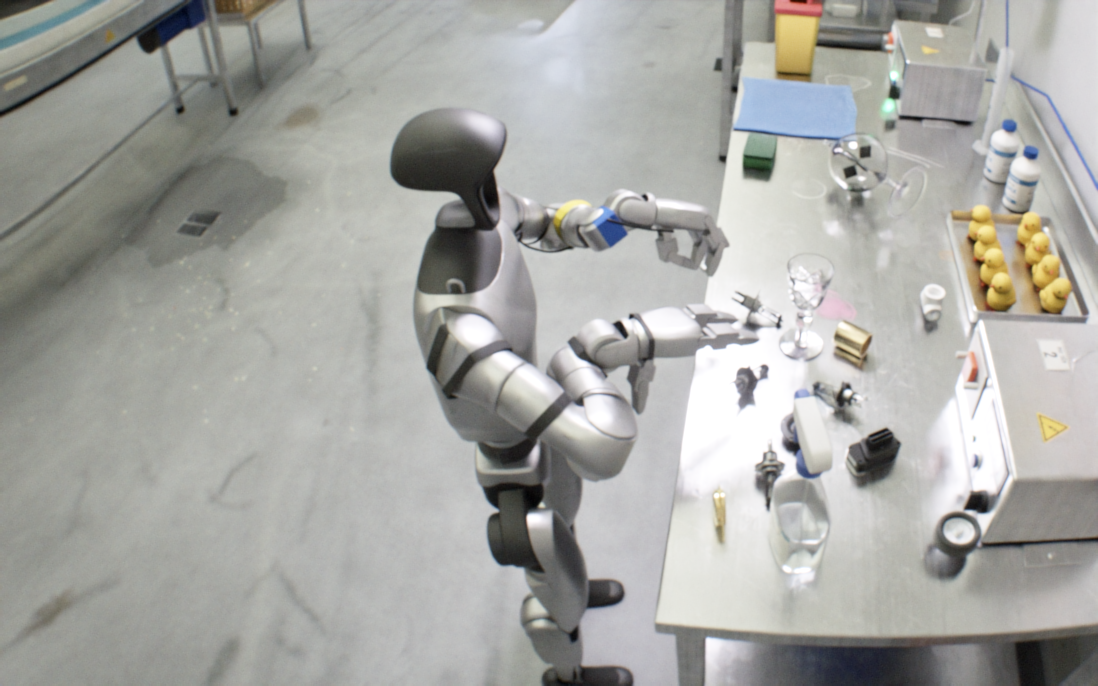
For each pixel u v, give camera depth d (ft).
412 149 2.605
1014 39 7.048
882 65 6.957
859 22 8.601
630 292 8.469
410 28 14.852
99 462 5.590
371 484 6.035
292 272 8.346
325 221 9.245
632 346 3.017
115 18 8.269
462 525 5.816
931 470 3.263
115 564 4.802
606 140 11.244
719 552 2.894
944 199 5.129
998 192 5.231
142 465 5.665
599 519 6.010
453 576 5.387
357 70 13.131
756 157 5.306
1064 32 5.709
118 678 4.132
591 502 6.149
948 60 5.899
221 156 10.480
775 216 4.888
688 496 3.124
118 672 4.162
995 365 3.155
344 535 5.537
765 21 15.544
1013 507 2.743
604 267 8.811
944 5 10.278
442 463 6.339
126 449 5.776
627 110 12.054
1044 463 2.701
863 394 3.653
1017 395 3.007
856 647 4.429
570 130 11.457
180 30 10.244
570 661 4.263
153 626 4.446
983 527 2.897
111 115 11.593
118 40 8.394
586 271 8.734
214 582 4.857
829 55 7.086
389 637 4.813
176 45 14.441
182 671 4.215
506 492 3.562
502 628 5.051
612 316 8.129
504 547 3.405
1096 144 5.010
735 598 2.715
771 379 3.723
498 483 3.538
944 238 4.755
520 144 11.061
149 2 8.949
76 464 5.527
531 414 2.531
